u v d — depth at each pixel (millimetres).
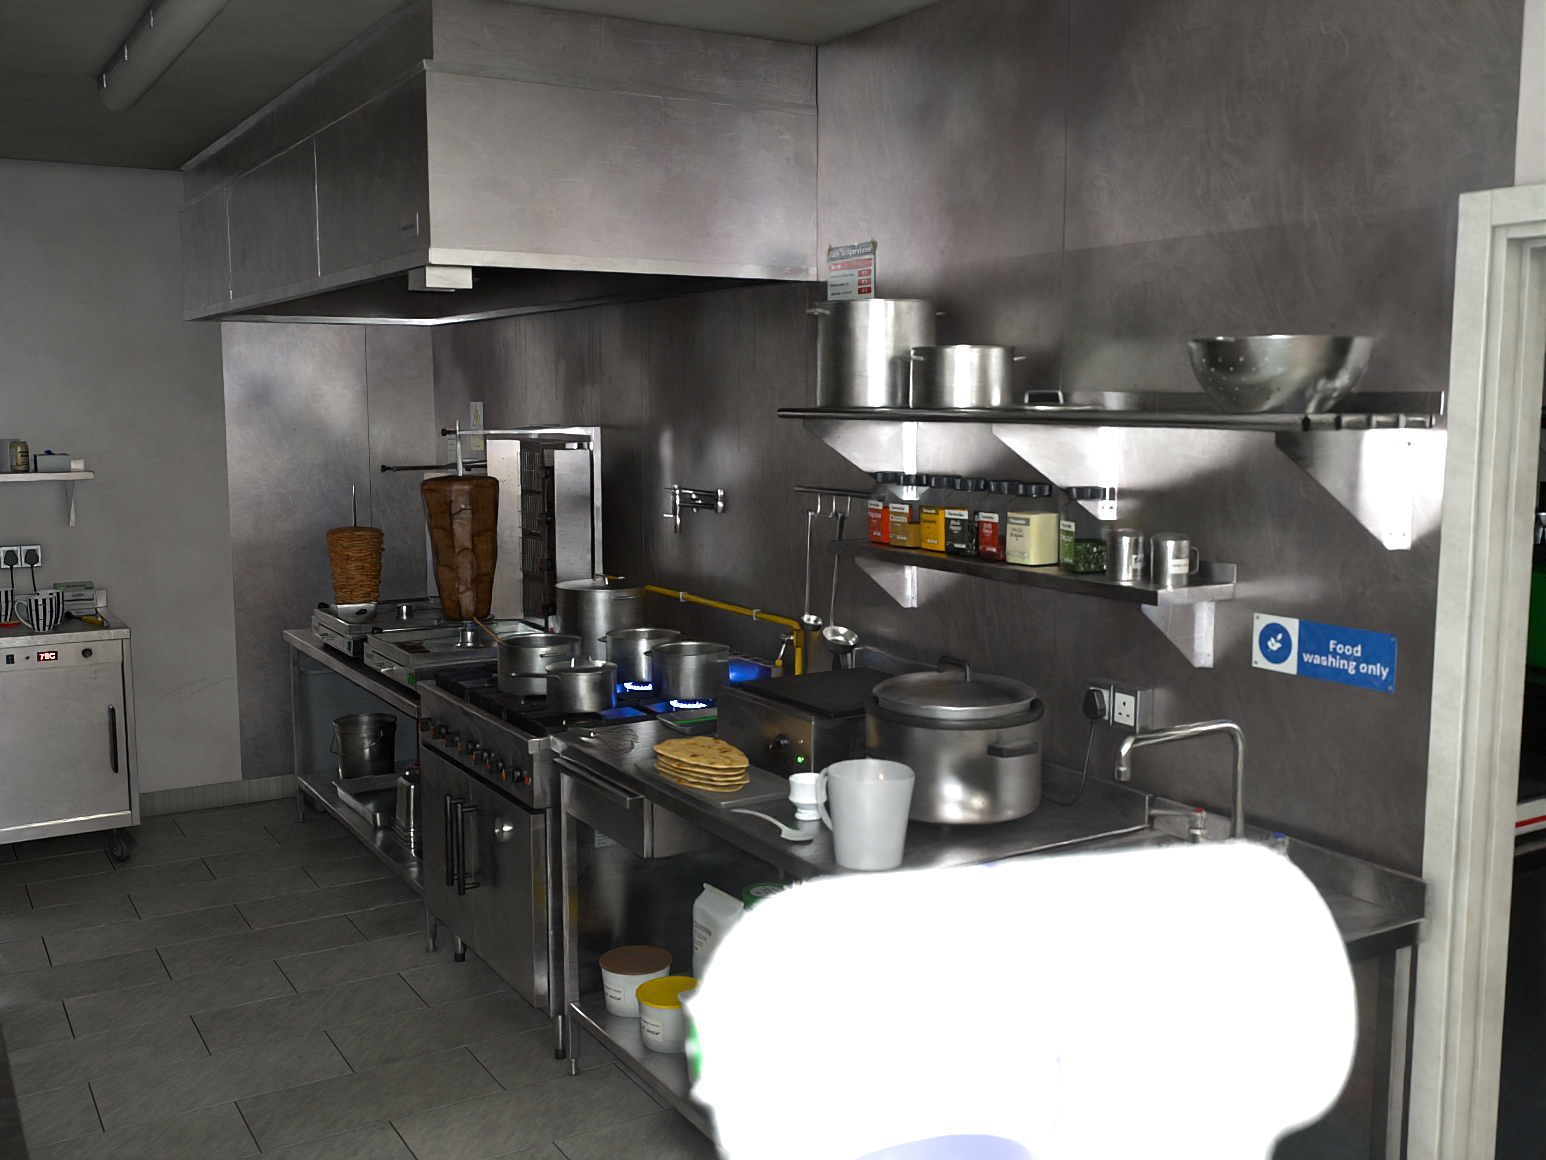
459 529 4843
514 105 3436
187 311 5916
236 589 6271
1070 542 2918
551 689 3903
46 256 5769
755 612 4249
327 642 5526
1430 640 2425
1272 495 2681
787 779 3288
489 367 6012
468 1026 4122
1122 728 2987
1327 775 2617
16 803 5332
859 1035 591
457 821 4075
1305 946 660
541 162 3484
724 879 4076
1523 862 2757
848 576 3874
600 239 3582
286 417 6304
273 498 6311
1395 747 2495
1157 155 2865
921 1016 601
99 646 5399
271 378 6255
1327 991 655
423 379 6594
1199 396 2810
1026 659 3289
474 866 4155
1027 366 3224
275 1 3399
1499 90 2264
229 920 4954
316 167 4155
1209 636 2827
